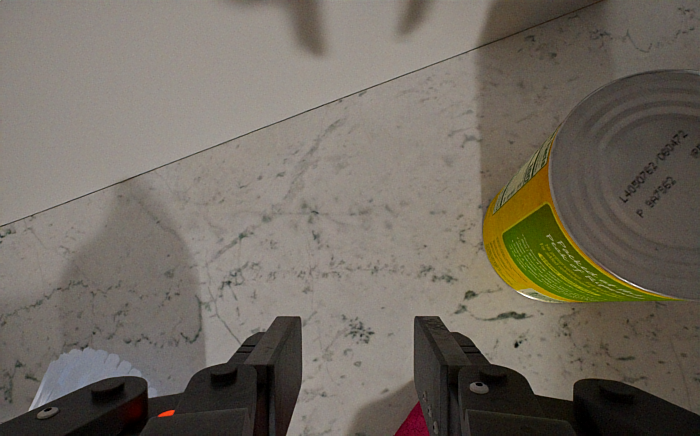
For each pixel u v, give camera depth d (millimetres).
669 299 117
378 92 249
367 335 218
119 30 153
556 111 231
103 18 147
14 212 254
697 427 54
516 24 236
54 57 156
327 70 220
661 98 124
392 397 209
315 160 245
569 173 123
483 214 224
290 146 249
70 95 177
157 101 198
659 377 194
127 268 246
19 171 216
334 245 231
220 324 230
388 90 249
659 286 113
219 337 229
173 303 237
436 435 81
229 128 243
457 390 74
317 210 238
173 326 234
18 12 136
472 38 235
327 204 238
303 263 232
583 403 61
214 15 161
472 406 59
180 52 173
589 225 119
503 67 242
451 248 222
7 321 249
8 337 247
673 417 56
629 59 232
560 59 238
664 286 112
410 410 206
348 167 241
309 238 234
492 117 236
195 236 245
